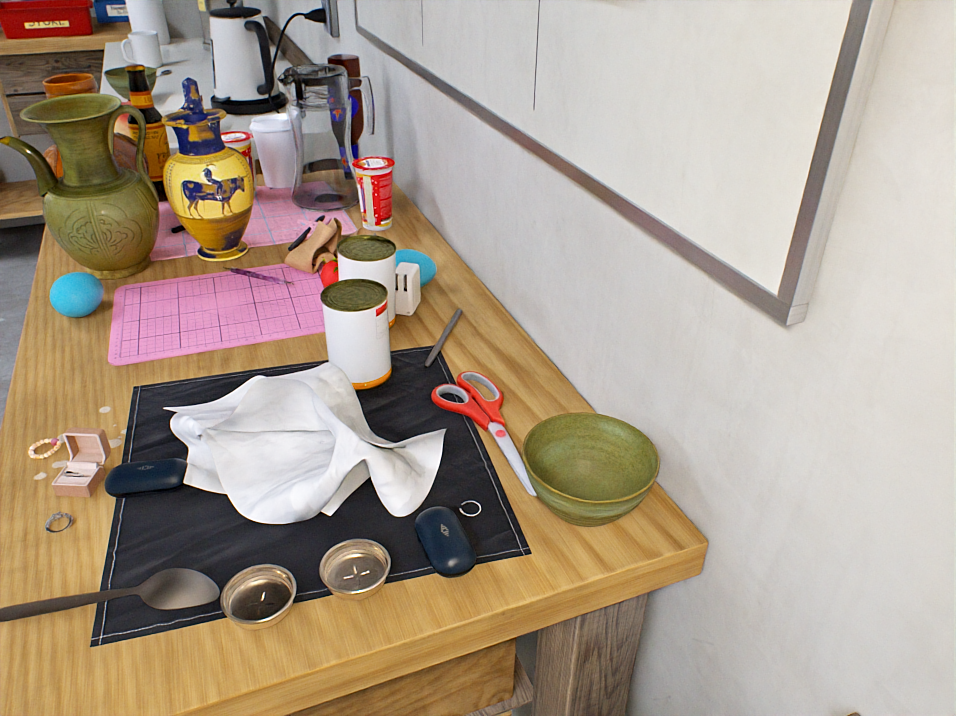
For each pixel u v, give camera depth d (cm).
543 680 85.6
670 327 68.2
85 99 105.4
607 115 68.0
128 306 103.3
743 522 63.6
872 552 50.8
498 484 74.1
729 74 52.3
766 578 62.1
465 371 88.7
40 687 55.2
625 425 71.0
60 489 71.6
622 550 67.1
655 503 72.2
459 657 83.0
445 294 107.9
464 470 75.8
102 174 103.7
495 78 89.5
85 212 101.9
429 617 60.8
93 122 99.2
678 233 61.0
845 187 47.1
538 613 63.9
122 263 108.7
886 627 50.9
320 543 67.3
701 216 58.1
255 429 74.8
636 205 66.1
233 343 95.4
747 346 58.8
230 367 91.3
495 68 89.0
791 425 55.8
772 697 64.5
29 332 97.8
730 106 52.8
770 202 50.9
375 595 62.6
